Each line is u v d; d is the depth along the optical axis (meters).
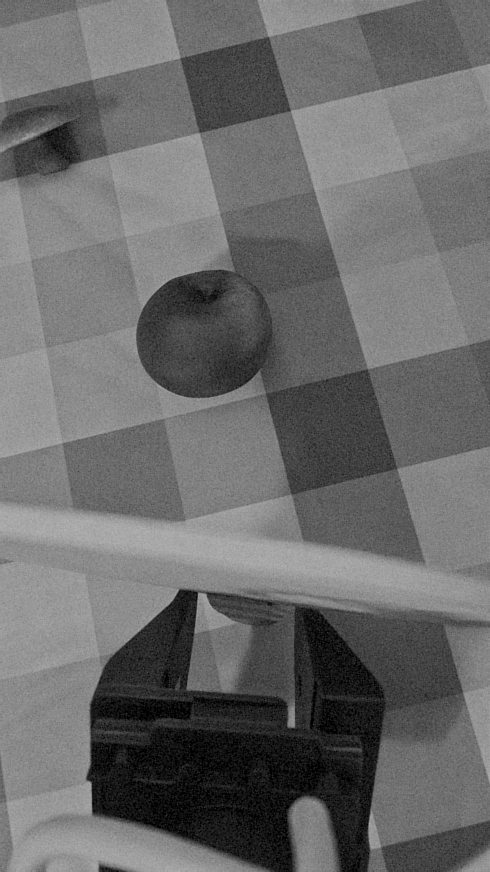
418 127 0.429
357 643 0.358
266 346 0.361
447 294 0.401
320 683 0.235
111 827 0.119
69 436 0.394
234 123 0.438
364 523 0.372
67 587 0.374
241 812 0.212
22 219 0.430
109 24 0.462
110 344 0.406
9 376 0.405
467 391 0.387
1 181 0.438
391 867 0.332
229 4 0.460
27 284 0.419
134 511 0.382
